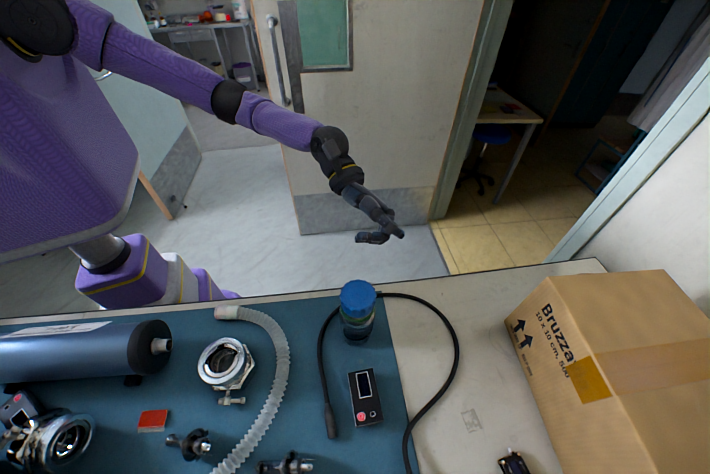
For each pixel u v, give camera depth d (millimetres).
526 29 2763
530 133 1667
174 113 2083
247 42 3365
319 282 1612
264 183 2277
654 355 301
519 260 1755
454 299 537
